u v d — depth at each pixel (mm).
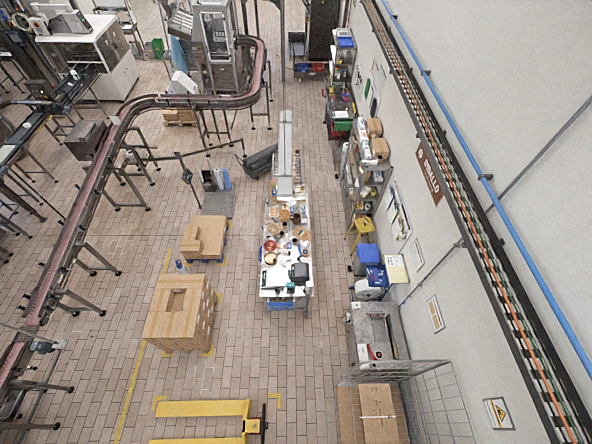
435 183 2810
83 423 3478
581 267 1409
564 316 1433
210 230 4858
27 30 6346
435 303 2802
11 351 3131
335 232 5238
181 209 5471
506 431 1898
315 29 8415
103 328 4141
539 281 1551
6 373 3005
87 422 3485
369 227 4530
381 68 4446
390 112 4062
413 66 3308
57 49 6660
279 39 10084
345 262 4874
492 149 2025
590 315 1367
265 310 4124
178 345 3651
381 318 3687
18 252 4842
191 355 3956
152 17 10991
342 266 4828
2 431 3279
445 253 2636
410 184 3395
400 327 3547
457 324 2450
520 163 1780
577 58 1427
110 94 7273
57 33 6361
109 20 6854
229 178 5990
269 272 3703
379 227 4565
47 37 6253
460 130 2402
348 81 6579
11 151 4996
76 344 4005
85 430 3438
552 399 1397
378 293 4138
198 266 4765
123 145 5009
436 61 2792
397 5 3793
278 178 2592
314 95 7972
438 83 2755
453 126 2366
